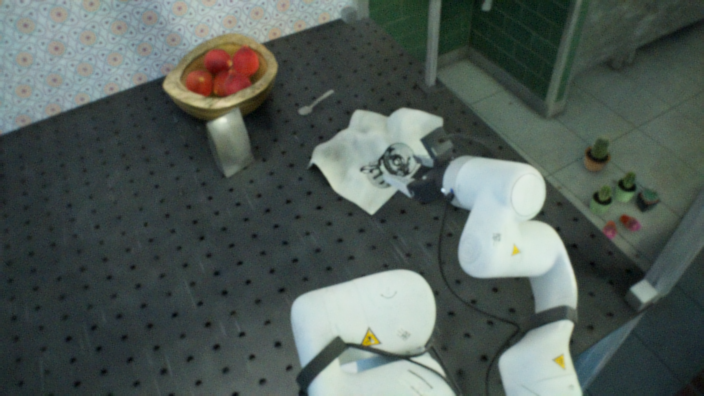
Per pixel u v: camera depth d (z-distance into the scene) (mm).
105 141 1317
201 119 1355
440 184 767
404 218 1107
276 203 1150
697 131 2546
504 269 651
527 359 586
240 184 1193
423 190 790
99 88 1416
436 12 1229
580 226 1071
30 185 1224
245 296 997
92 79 1389
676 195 2276
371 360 681
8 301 1006
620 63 2880
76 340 945
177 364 909
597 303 951
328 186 1192
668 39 3102
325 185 1180
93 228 1125
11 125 1355
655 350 1804
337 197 1154
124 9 1310
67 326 966
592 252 1027
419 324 608
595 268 1002
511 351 609
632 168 2397
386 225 1096
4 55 1231
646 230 2157
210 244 1083
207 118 1279
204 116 1269
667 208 2230
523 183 640
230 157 1170
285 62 1521
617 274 990
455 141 1256
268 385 878
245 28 1518
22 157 1294
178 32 1425
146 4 1330
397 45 1540
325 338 585
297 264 1041
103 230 1120
